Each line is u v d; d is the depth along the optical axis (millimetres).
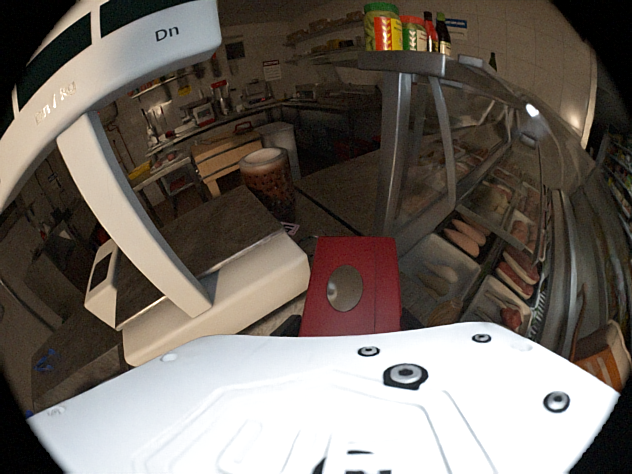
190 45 72
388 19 199
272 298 297
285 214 502
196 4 50
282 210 489
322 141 2489
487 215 696
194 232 320
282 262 284
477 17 497
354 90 1928
